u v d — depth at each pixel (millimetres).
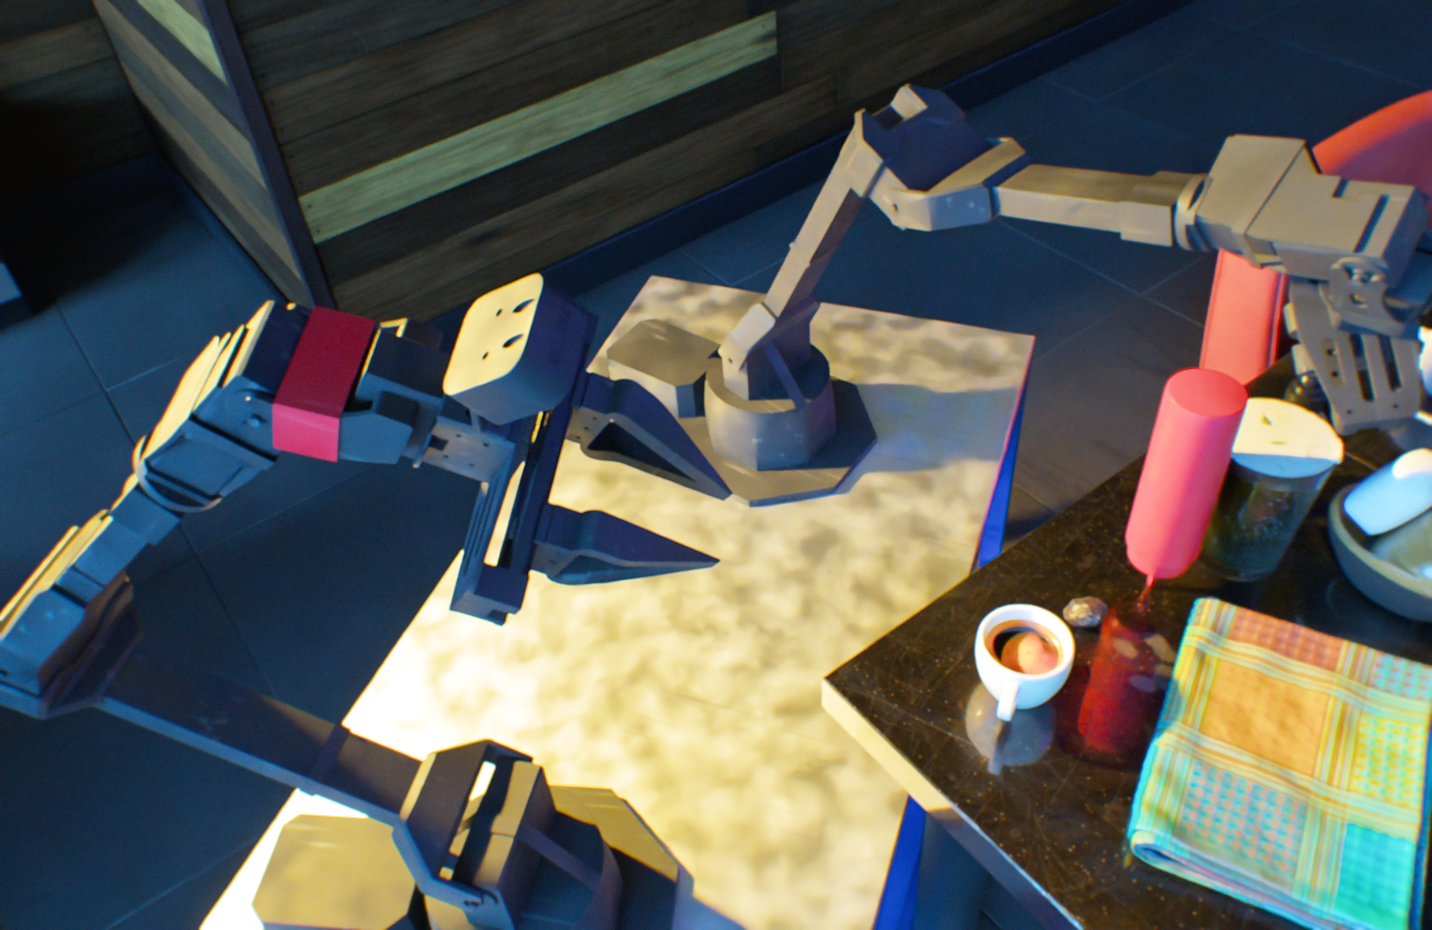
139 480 538
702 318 1352
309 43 1911
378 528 2059
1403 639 862
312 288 2144
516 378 414
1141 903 734
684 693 967
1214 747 796
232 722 722
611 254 2529
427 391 476
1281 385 1079
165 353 2512
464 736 954
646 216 2549
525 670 998
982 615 912
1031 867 758
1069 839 770
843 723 887
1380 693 817
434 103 2102
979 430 1171
